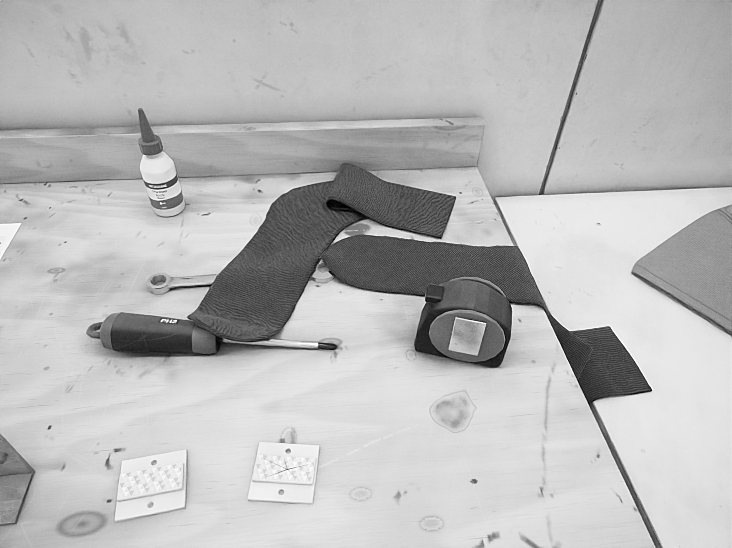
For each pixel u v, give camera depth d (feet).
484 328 1.297
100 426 1.271
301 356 1.440
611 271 2.019
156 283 1.628
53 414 1.291
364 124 1.996
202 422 1.287
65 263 1.681
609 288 1.951
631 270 2.026
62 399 1.322
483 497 1.172
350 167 2.022
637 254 2.096
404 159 2.100
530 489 1.188
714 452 1.482
